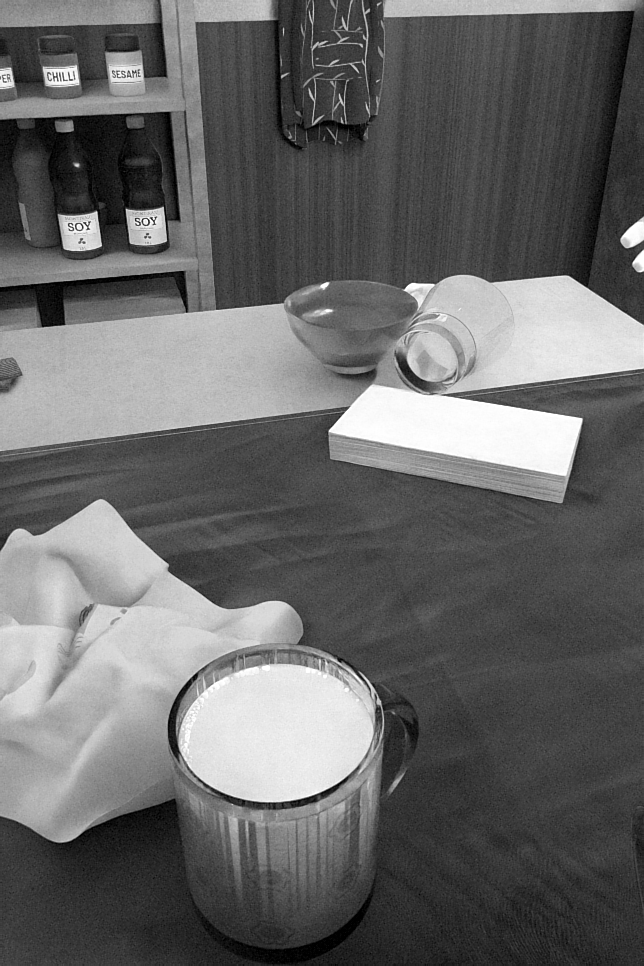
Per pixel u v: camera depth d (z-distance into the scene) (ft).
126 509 1.985
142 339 2.822
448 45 7.687
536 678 1.534
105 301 7.373
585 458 2.172
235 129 7.586
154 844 1.257
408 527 1.923
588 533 1.902
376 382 2.550
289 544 1.871
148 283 7.751
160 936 1.142
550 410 2.389
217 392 2.497
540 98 8.156
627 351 2.733
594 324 2.920
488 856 1.240
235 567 1.804
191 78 6.166
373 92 7.559
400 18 7.466
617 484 2.070
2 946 1.132
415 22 7.515
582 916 1.164
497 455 2.041
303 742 1.051
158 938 1.140
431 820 1.290
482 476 2.039
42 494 2.039
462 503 2.003
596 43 8.024
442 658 1.577
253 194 7.921
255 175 7.837
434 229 8.565
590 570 1.792
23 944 1.134
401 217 8.410
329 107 7.508
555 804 1.313
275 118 7.626
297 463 2.155
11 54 6.852
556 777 1.355
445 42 7.667
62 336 2.844
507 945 1.131
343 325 2.738
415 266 8.720
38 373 2.607
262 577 1.776
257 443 2.239
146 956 1.120
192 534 1.903
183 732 1.062
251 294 8.419
